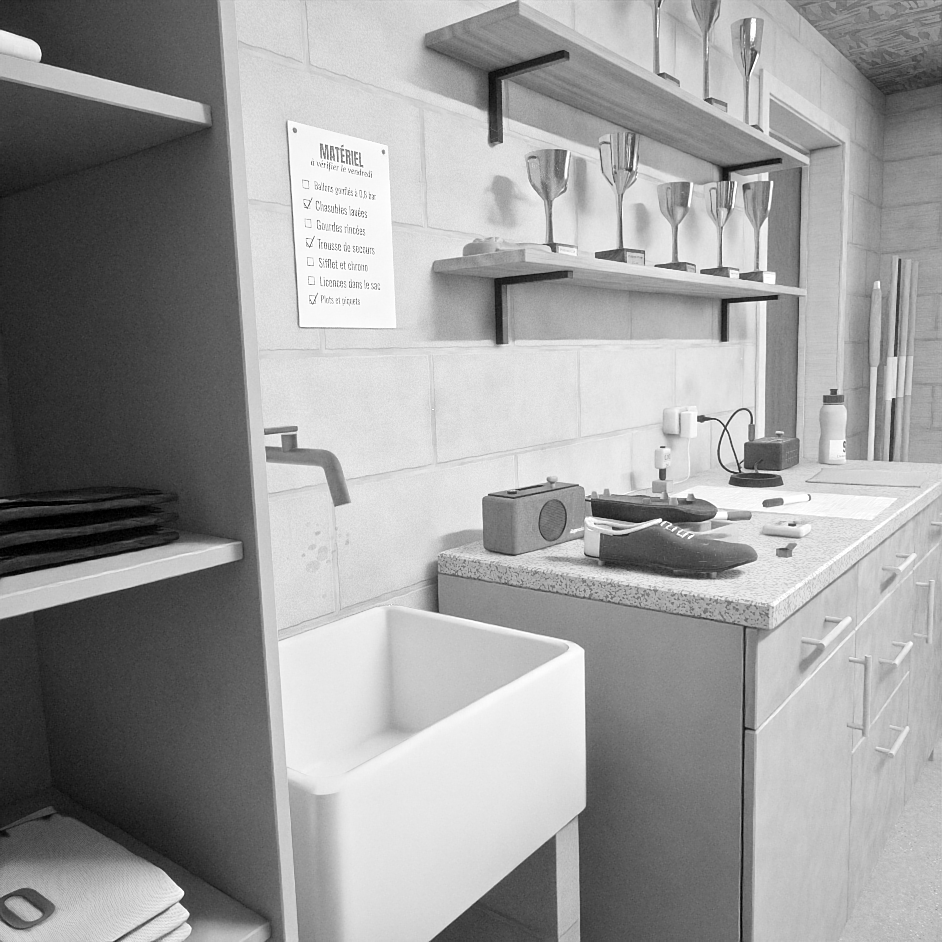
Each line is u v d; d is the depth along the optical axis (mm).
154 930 674
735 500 1905
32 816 854
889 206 3940
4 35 594
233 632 713
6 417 923
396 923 878
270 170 1197
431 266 1480
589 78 1624
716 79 2390
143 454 766
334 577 1342
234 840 754
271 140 1196
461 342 1559
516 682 1042
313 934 826
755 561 1359
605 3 1890
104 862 746
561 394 1842
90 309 792
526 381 1733
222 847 769
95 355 797
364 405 1372
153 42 676
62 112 592
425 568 1516
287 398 1246
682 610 1210
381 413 1404
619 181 1764
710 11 2052
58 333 837
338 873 812
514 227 1668
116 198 739
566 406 1861
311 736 1274
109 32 713
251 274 657
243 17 1147
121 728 861
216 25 624
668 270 1772
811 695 1369
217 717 746
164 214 697
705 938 1256
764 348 2792
